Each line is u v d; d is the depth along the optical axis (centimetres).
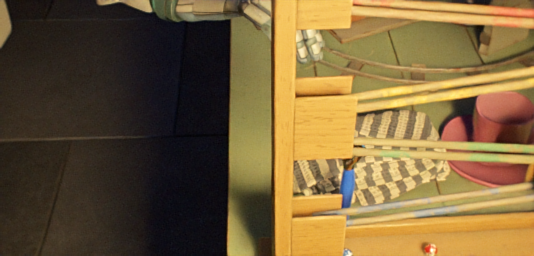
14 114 206.7
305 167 94.0
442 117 104.9
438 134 101.8
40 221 173.2
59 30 243.7
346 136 66.1
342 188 82.7
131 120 204.3
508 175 94.2
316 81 65.7
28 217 174.3
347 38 120.7
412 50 119.2
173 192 181.0
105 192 181.1
